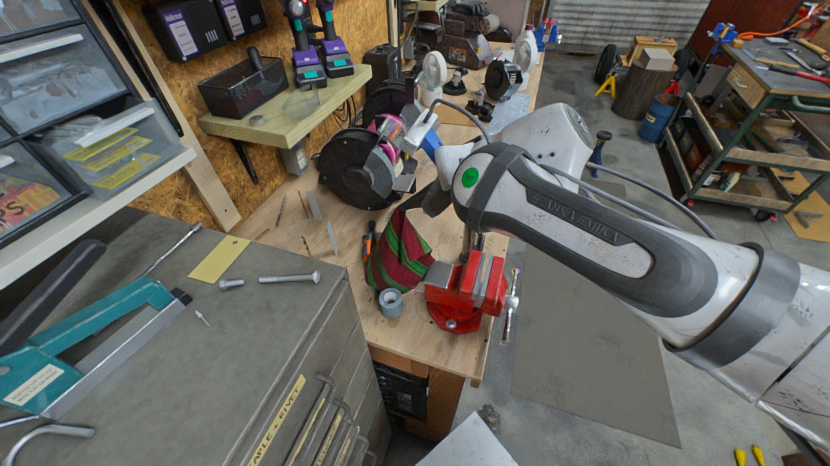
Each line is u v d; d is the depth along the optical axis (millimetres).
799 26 3527
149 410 370
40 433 352
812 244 2005
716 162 1936
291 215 1017
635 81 3009
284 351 416
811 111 1568
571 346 1574
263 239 946
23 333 316
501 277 648
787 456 1225
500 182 321
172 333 437
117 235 573
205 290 486
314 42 1050
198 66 754
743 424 1330
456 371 668
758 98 1688
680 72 3410
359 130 852
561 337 1608
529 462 1254
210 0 700
